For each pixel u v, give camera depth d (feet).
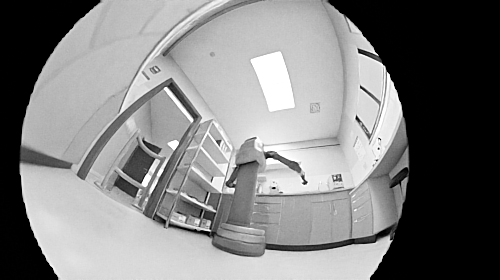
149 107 9.440
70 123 0.617
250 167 4.370
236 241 2.657
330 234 2.239
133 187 9.264
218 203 6.265
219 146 7.157
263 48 3.594
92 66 0.380
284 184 6.885
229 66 5.204
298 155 7.392
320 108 4.864
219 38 3.712
